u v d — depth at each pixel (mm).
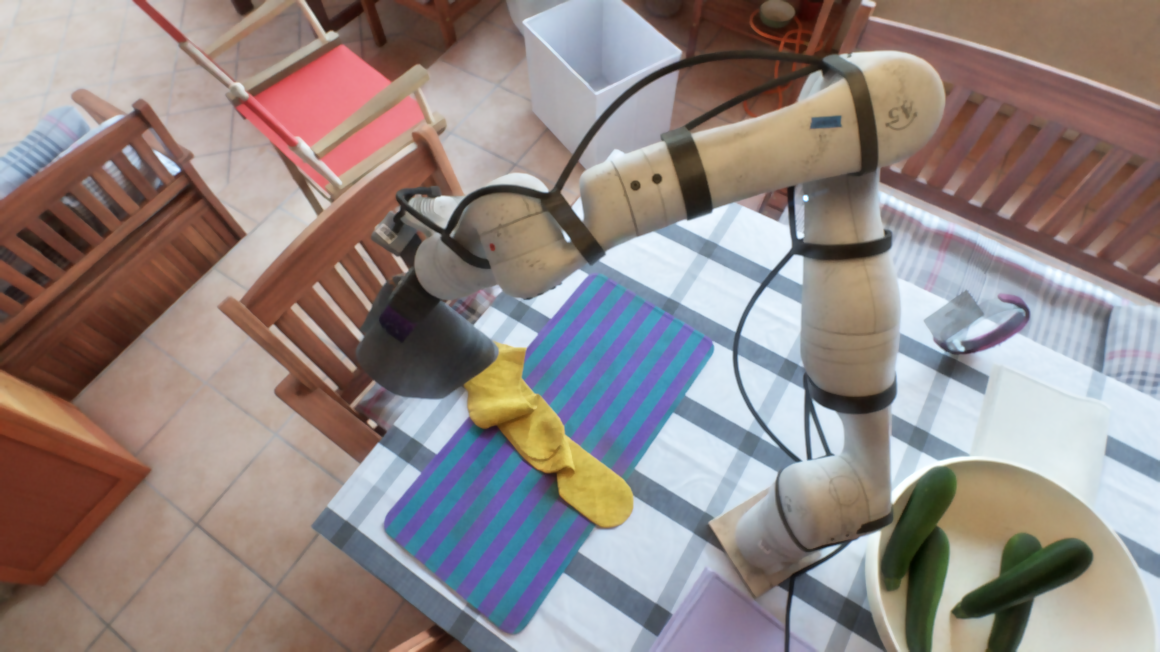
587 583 923
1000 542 925
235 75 3033
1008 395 1050
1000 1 2146
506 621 898
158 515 1745
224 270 2140
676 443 1023
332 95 1542
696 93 2514
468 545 949
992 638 845
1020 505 942
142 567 1679
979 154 2340
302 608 1626
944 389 1060
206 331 2026
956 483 886
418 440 1032
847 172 493
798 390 1064
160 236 2037
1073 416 1026
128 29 3224
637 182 489
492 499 982
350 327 2025
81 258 1834
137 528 1728
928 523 873
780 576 914
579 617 901
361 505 983
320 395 1230
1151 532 942
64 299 1900
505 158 2362
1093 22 2038
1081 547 810
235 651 1578
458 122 2457
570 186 2292
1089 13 2025
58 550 1646
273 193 2668
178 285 2197
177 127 2870
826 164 484
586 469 1000
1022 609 844
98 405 1907
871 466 642
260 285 1060
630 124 2183
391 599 1634
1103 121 1274
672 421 1041
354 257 1202
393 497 988
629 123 2176
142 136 1805
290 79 1571
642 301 1149
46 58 3129
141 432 1864
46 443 1466
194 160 2769
